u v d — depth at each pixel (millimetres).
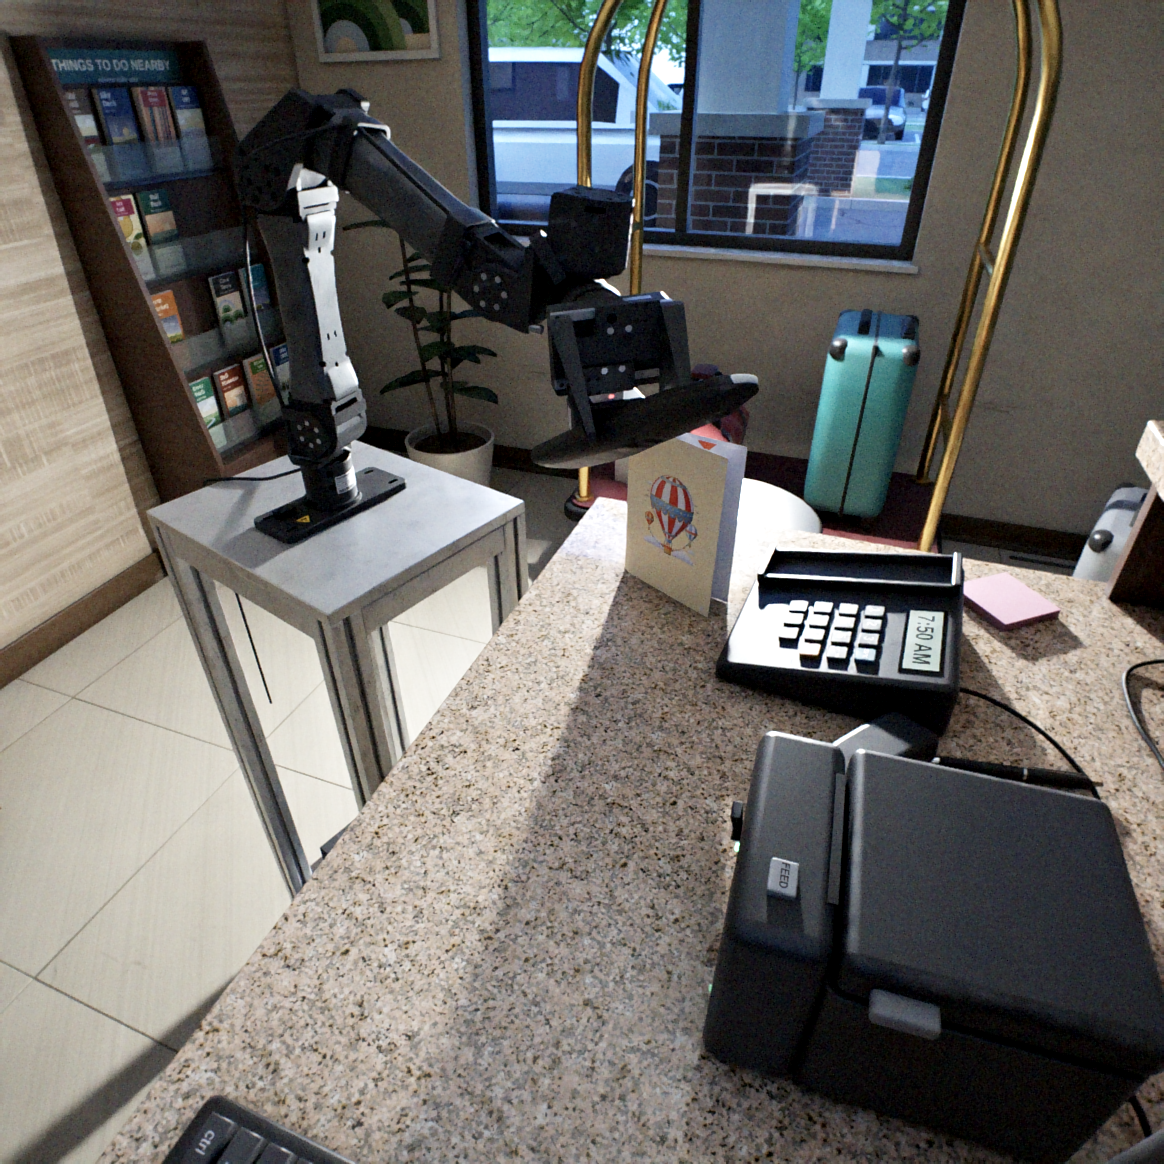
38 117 1817
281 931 491
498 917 500
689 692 684
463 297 700
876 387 1903
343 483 907
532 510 2871
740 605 797
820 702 657
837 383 1934
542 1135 394
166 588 2442
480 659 725
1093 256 2094
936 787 418
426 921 498
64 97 1776
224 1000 453
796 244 2415
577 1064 423
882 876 371
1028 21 1698
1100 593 811
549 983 463
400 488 976
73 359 2058
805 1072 396
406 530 893
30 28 1771
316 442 850
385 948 482
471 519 914
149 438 2290
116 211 1969
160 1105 404
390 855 541
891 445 1975
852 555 789
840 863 377
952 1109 370
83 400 2111
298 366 816
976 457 2499
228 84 2348
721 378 511
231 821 1667
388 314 2999
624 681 697
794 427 2665
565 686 692
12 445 1946
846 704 647
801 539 910
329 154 672
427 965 472
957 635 656
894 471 2622
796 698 668
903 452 2576
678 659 723
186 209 2206
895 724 595
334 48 2513
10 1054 1250
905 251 2316
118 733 1895
